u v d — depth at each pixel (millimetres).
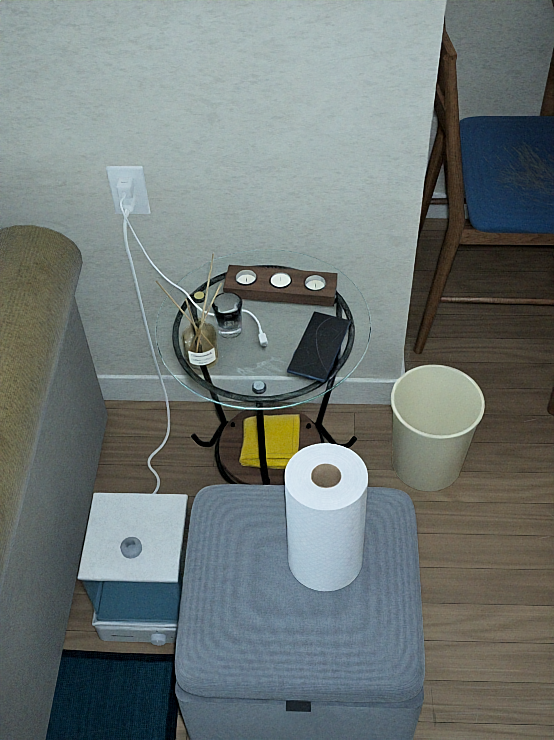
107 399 2293
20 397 1540
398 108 1619
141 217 1840
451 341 2389
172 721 1776
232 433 2028
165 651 1878
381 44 1524
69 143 1706
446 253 2096
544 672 1828
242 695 1433
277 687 1418
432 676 1830
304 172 1736
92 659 1859
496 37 2250
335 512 1330
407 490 2106
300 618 1472
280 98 1613
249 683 1419
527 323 2422
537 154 2147
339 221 1827
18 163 1746
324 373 1610
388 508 1604
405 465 2057
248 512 1603
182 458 2179
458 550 2006
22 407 1534
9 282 1677
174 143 1696
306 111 1631
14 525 1445
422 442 1943
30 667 1652
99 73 1588
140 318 2073
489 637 1878
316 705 1456
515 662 1843
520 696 1799
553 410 2215
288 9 1482
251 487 1644
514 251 2596
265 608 1484
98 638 1899
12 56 1568
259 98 1614
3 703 1510
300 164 1722
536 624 1892
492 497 2088
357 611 1477
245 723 1535
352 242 1869
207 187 1774
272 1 1473
